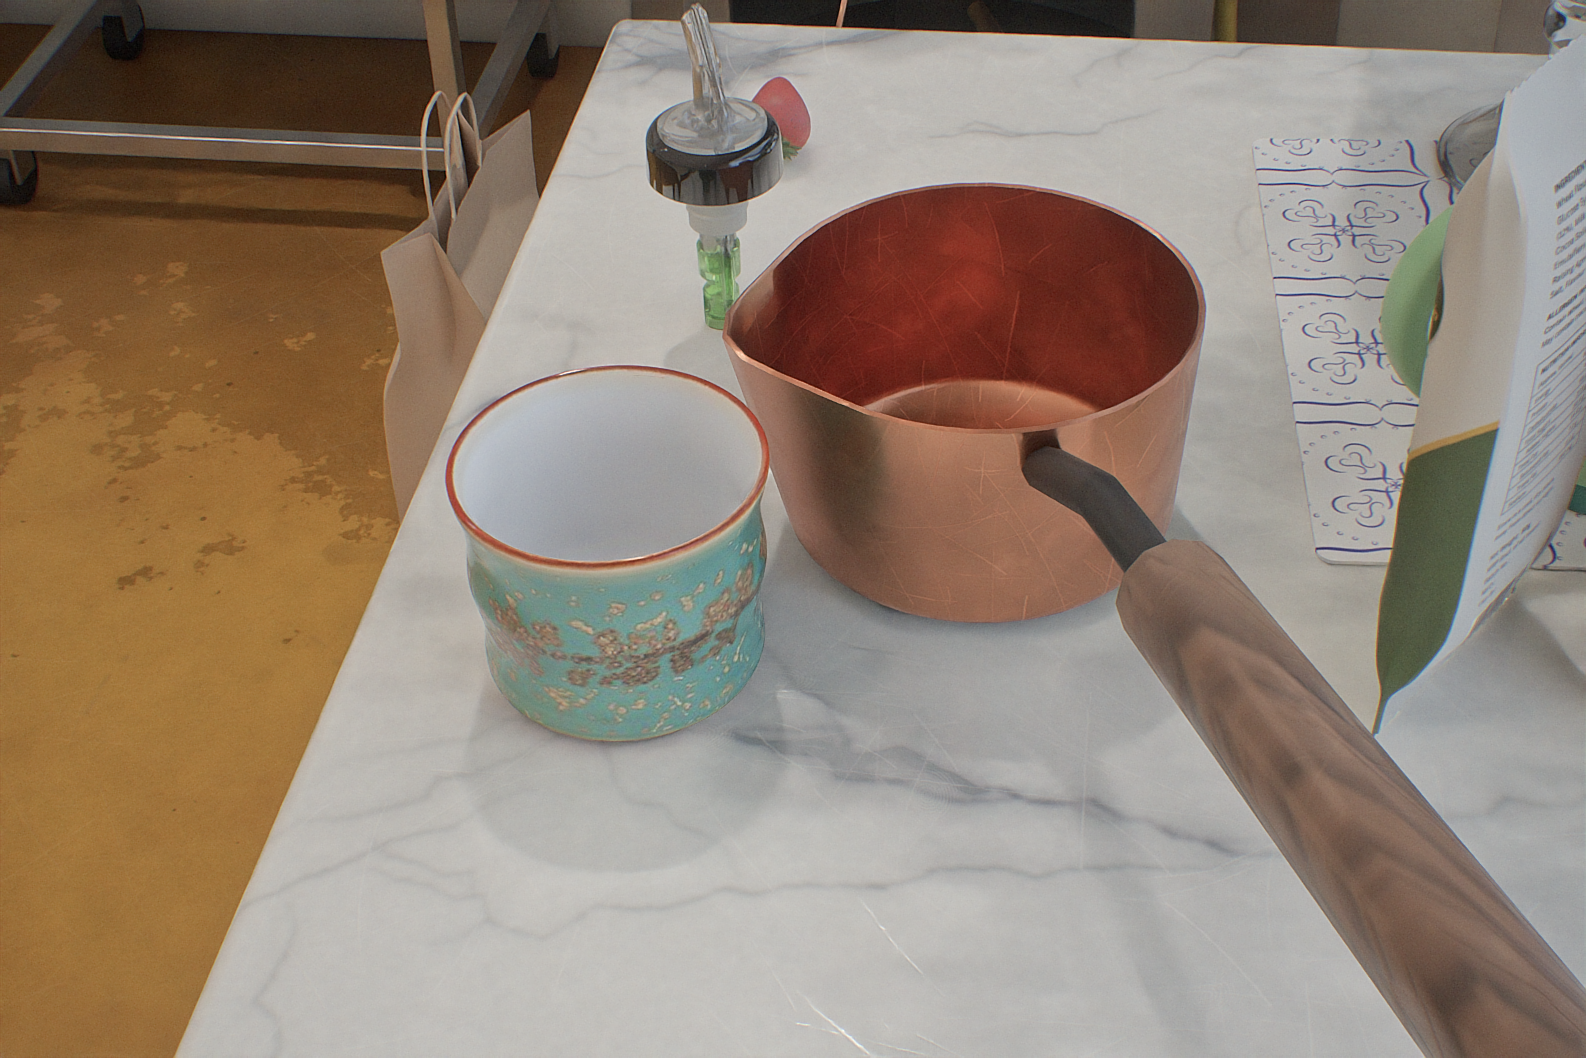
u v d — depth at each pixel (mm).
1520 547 562
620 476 624
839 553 620
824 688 608
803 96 857
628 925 547
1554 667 606
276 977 538
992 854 561
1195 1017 521
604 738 588
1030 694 604
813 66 875
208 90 2620
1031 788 578
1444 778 576
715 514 618
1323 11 2511
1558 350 516
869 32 895
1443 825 386
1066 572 606
